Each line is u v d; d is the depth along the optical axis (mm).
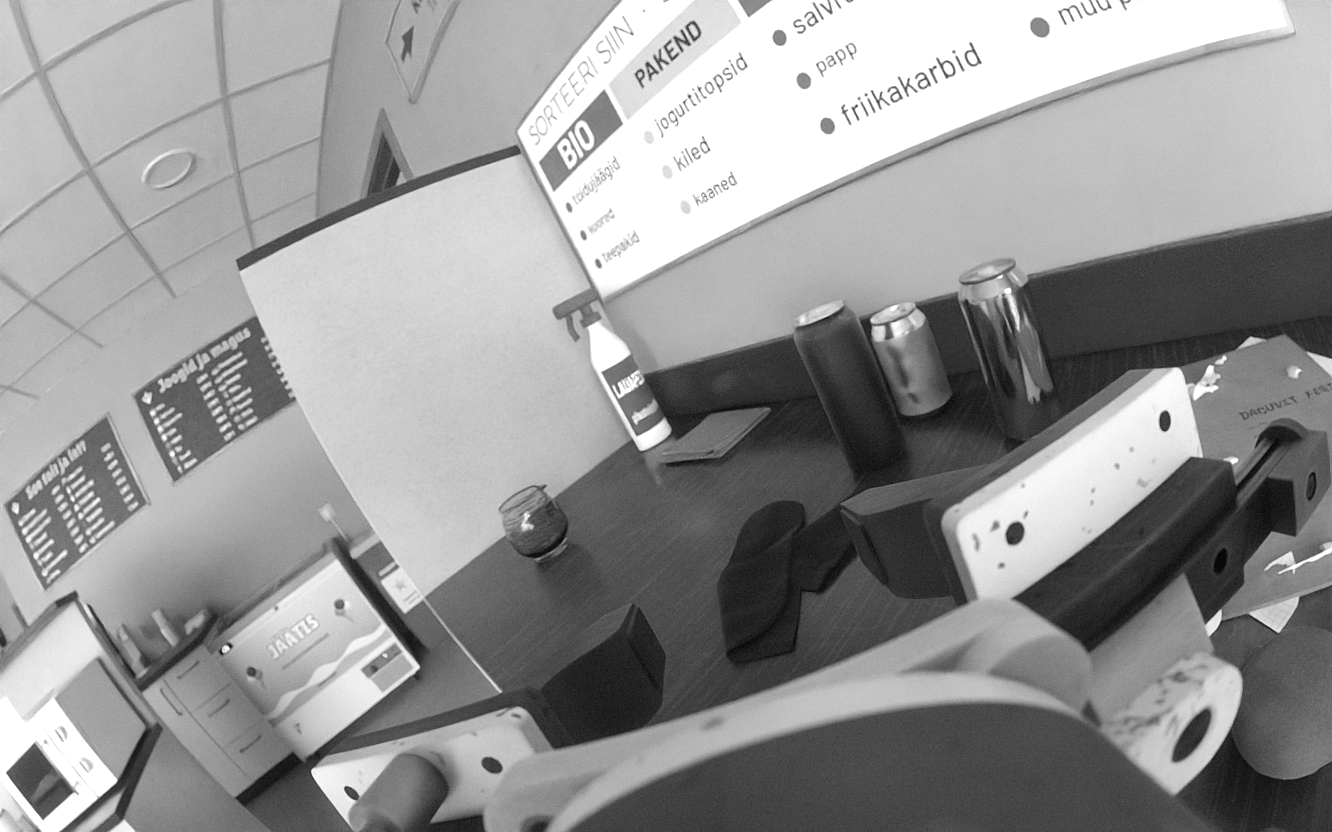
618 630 110
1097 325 466
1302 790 71
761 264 784
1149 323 421
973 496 57
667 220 843
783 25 536
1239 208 309
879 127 539
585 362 1068
